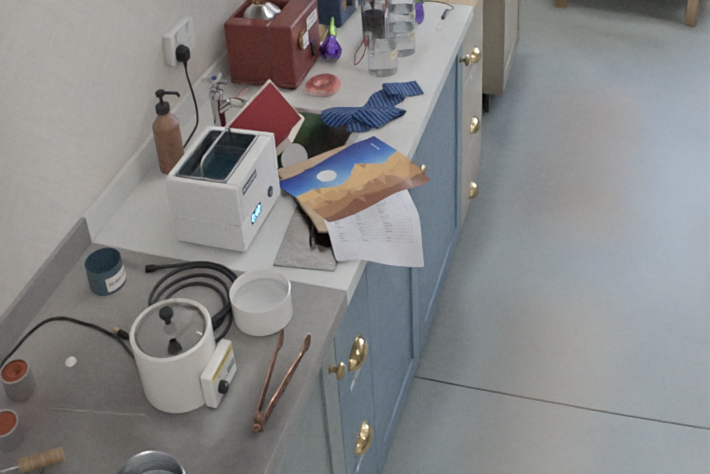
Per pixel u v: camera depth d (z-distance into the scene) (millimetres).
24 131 1519
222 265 1669
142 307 1600
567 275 2992
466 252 3132
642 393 2536
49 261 1628
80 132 1702
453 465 2397
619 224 3195
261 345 1502
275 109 1980
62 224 1680
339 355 1732
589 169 3494
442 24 2481
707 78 4066
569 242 3134
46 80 1564
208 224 1683
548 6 4811
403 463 2417
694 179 3393
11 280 1534
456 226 2967
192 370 1345
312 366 1455
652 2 4823
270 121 1988
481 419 2521
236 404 1397
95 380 1456
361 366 1916
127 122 1877
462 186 2982
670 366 2610
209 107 2185
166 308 1357
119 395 1426
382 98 2148
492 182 3465
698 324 2742
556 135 3714
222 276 1656
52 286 1644
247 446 1327
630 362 2642
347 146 1976
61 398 1425
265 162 1735
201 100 2185
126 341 1530
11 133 1482
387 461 2427
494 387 2615
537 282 2976
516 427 2485
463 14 2530
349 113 2094
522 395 2580
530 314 2854
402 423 2534
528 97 3988
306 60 2246
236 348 1500
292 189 1836
